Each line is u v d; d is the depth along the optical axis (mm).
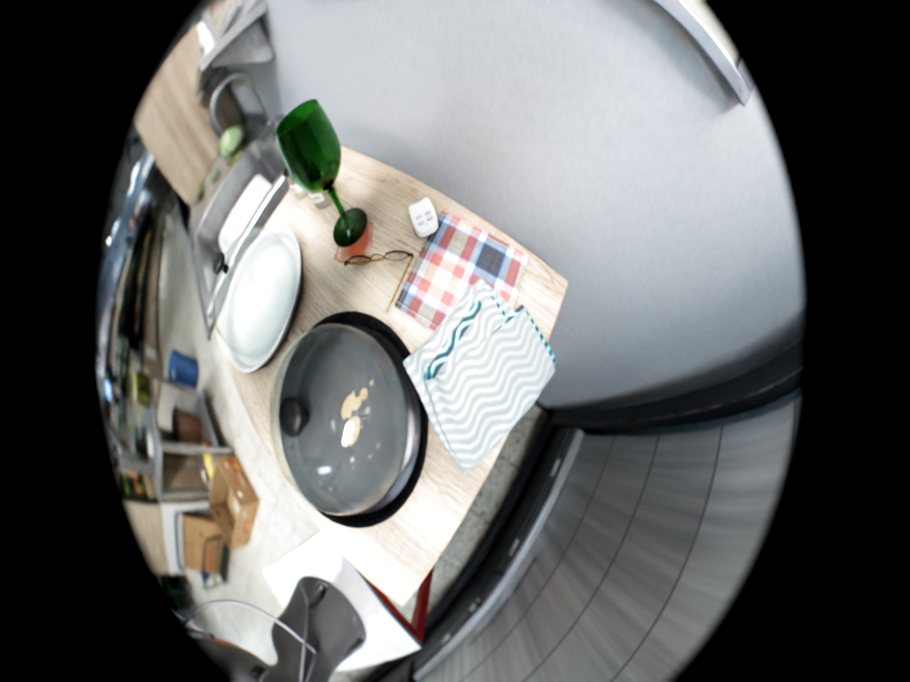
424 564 239
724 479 107
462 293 334
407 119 356
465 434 275
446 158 384
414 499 265
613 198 231
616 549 289
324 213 390
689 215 149
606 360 489
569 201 289
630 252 262
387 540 248
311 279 352
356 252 360
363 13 191
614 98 143
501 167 328
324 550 384
